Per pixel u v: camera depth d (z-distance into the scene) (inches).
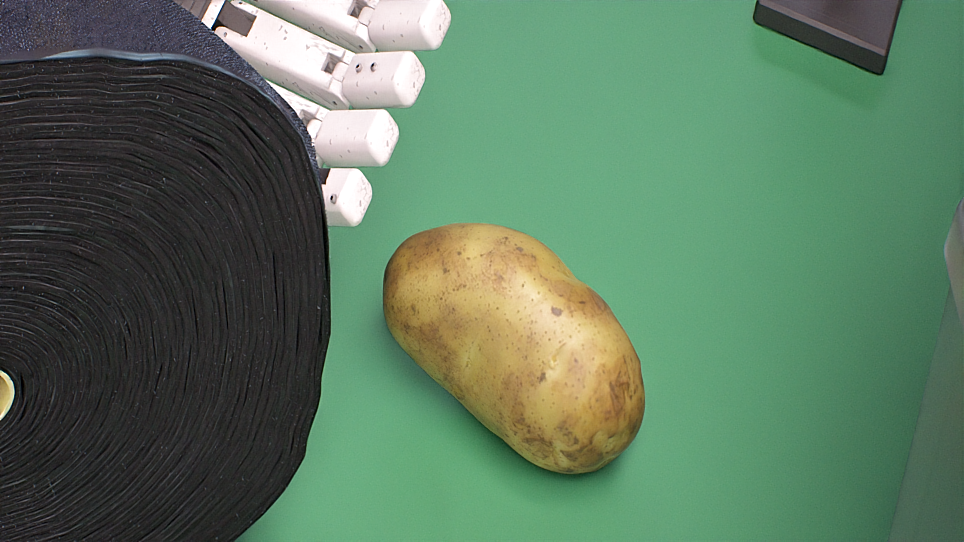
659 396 34.86
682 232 36.49
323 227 28.36
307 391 30.45
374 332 34.96
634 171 37.03
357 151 30.23
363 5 31.81
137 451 29.94
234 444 30.64
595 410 32.62
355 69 30.95
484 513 33.53
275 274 28.71
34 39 24.92
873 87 38.43
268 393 30.22
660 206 36.72
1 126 25.23
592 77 37.95
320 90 31.35
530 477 33.91
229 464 30.89
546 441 32.91
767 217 36.81
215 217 27.54
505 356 32.73
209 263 28.09
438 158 36.78
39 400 28.56
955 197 37.39
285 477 31.57
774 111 37.95
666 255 36.23
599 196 36.70
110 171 26.37
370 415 34.20
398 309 33.24
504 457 34.05
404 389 34.49
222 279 28.35
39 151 25.72
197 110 26.24
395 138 30.30
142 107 25.88
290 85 31.69
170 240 27.53
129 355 28.64
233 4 31.96
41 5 25.15
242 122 26.65
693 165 37.21
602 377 32.62
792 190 37.14
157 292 28.03
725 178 37.13
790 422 34.84
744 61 38.45
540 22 38.46
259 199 27.62
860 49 38.33
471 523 33.42
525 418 32.84
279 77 31.69
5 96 25.01
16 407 28.48
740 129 37.69
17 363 27.94
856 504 34.21
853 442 34.77
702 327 35.59
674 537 33.62
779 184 37.18
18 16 25.04
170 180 26.84
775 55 38.58
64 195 26.35
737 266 36.25
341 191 29.76
